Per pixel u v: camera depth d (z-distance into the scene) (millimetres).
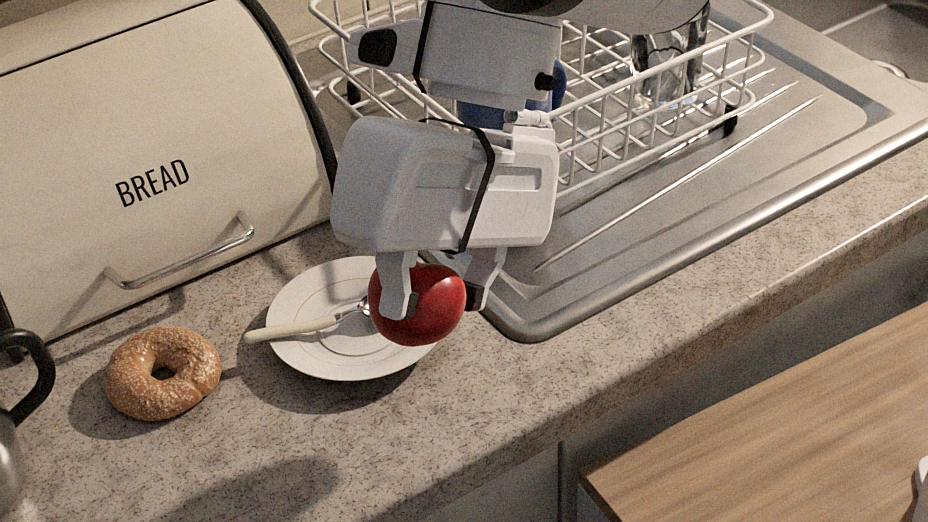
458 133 756
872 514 954
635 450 1016
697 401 1094
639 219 1107
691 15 736
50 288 994
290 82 1072
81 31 1073
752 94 1198
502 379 964
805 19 1616
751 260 1052
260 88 1062
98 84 1029
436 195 764
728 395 1120
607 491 986
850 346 1091
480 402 947
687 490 983
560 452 1020
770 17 1128
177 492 895
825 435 1017
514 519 1025
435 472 899
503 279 1045
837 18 1652
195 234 1045
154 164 1021
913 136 1165
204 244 1053
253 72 1064
